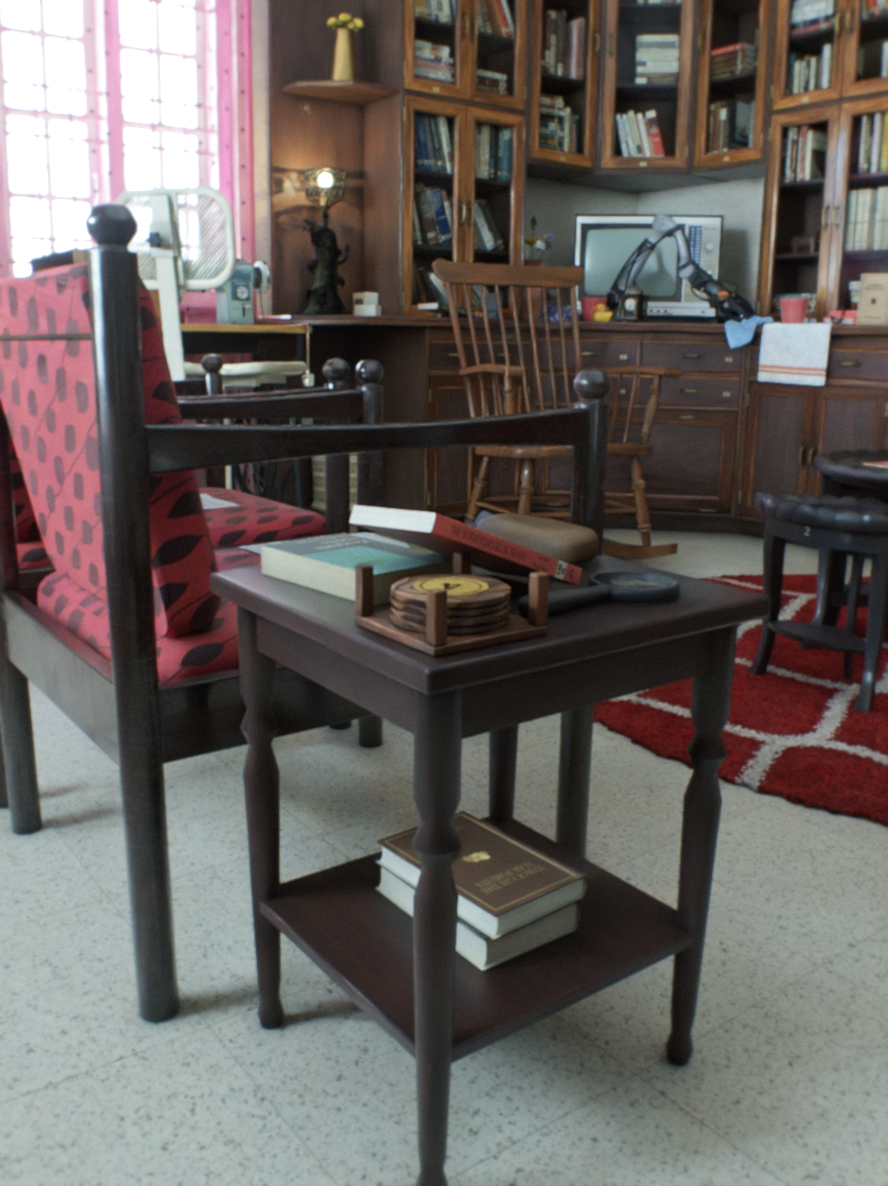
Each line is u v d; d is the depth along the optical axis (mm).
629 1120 1003
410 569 928
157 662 1067
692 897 1030
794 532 2191
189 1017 1152
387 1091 1041
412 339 3874
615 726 2044
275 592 949
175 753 1098
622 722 2069
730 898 1421
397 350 3963
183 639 1149
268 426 1090
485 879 1017
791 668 2427
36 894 1403
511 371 3171
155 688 1062
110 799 1705
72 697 1231
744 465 4080
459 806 1702
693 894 1029
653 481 4176
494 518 1147
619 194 4898
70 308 1038
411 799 1726
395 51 3789
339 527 1934
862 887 1450
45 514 1415
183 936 1313
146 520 1021
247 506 1985
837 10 3723
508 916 969
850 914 1379
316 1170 935
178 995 1159
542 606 813
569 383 4129
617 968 978
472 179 4069
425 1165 881
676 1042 1077
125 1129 979
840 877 1478
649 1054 1101
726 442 4088
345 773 1827
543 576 807
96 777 1790
